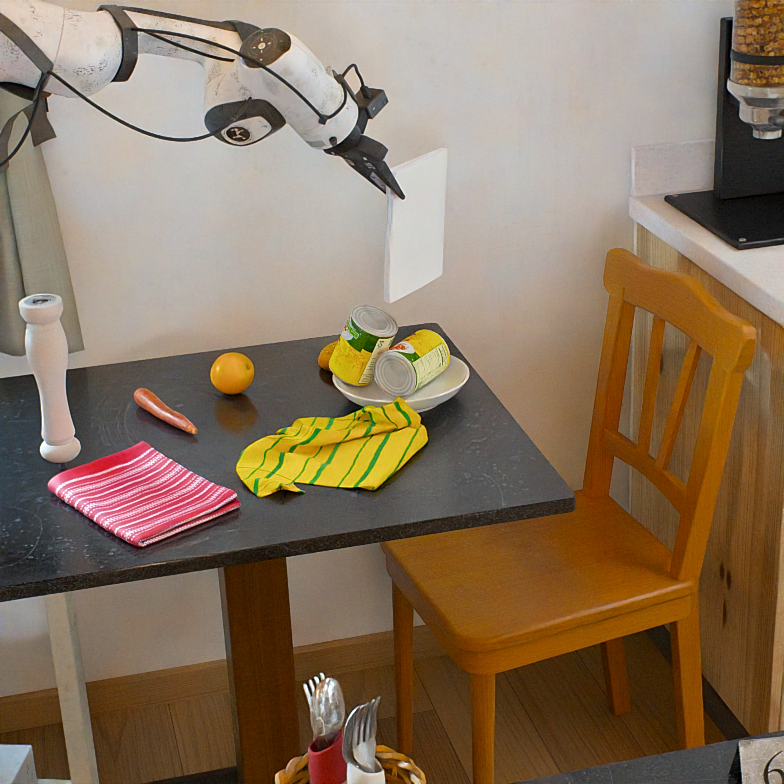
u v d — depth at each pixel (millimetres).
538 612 2394
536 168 2793
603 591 2442
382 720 2928
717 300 2568
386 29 2632
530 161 2785
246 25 2161
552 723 2898
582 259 2883
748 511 2561
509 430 2301
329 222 2735
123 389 2501
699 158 2842
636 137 2818
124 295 2693
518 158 2777
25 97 2039
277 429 2337
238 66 2065
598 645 3132
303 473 2191
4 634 2879
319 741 1347
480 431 2302
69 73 2015
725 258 2509
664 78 2788
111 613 2917
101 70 2033
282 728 2484
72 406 2446
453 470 2187
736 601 2656
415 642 3094
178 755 2854
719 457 2384
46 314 2126
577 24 2711
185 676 2993
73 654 2441
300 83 2067
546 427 2997
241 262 2723
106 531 2063
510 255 2844
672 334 2771
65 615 2412
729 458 2605
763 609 2555
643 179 2830
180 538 2037
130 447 2299
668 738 2842
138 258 2675
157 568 1983
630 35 2742
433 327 2697
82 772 2529
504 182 2788
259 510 2100
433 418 2350
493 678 2379
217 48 2149
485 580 2488
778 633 2528
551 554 2555
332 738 1351
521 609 2404
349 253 2766
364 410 2308
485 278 2849
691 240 2608
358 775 1310
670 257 2734
